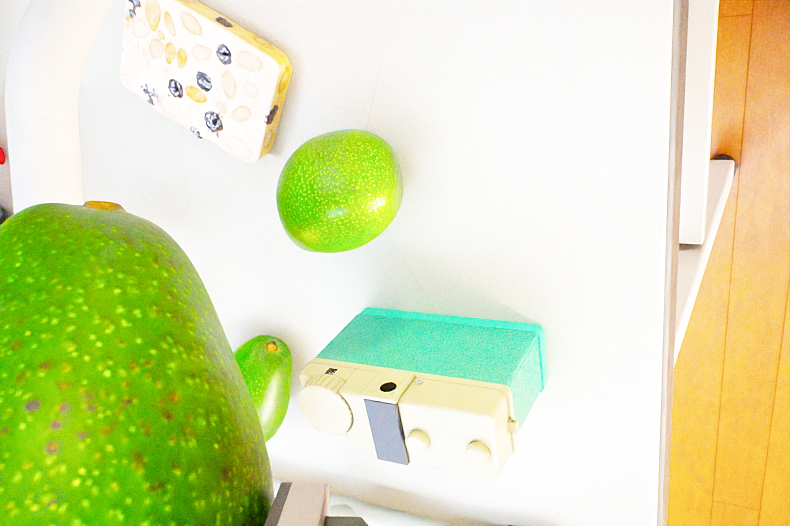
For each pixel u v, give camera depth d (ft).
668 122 0.992
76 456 0.282
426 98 1.132
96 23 0.918
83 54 0.907
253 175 1.372
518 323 1.262
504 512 1.539
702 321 3.736
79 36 0.895
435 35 1.073
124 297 0.332
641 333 1.173
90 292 0.327
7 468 0.275
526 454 1.424
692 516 4.415
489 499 1.539
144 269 0.349
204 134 1.313
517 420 1.124
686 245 2.606
